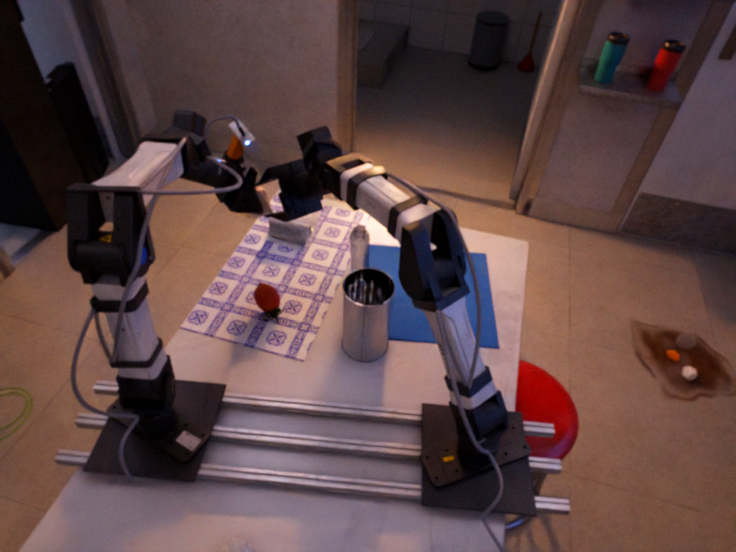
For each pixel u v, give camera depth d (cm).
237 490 88.7
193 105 281.2
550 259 245.7
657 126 220.3
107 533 82.8
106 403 179.7
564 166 245.3
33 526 150.0
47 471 161.7
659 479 169.6
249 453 93.6
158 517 84.9
